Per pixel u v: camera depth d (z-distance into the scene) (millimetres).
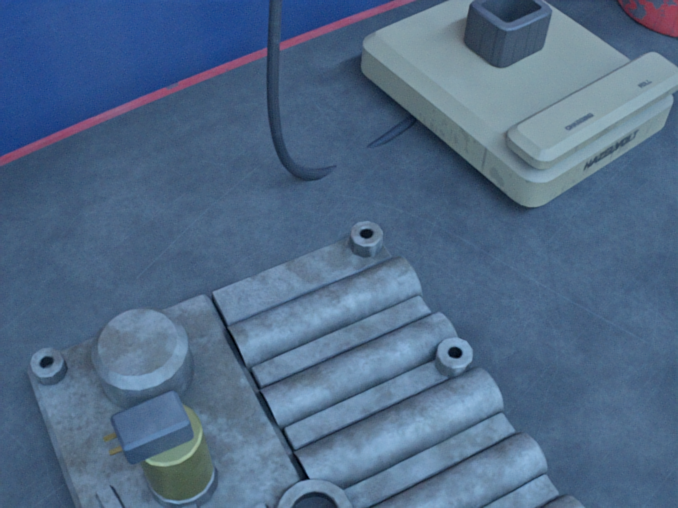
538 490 344
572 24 524
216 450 353
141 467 347
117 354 354
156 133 504
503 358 411
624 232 464
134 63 560
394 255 450
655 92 468
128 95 575
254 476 346
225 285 435
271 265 444
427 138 506
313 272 414
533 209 473
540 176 443
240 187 478
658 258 453
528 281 441
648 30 587
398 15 584
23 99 526
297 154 495
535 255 452
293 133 506
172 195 473
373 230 419
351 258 419
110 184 477
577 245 458
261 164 489
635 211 475
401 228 462
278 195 475
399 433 353
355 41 564
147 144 498
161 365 351
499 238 459
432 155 498
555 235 462
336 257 420
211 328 391
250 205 469
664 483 370
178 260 444
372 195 476
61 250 446
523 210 472
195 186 477
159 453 305
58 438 354
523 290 438
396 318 398
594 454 379
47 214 462
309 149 498
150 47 559
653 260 452
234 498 340
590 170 472
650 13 578
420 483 347
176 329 363
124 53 549
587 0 607
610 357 413
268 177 483
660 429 388
